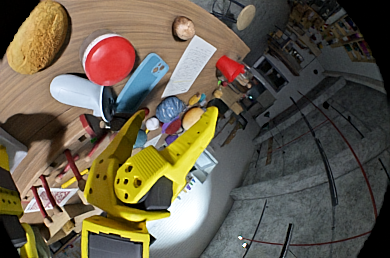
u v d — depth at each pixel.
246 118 6.333
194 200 2.808
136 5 0.060
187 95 0.472
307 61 2.634
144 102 0.281
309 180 1.285
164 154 0.062
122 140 0.084
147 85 0.228
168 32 0.136
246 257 1.232
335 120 1.302
